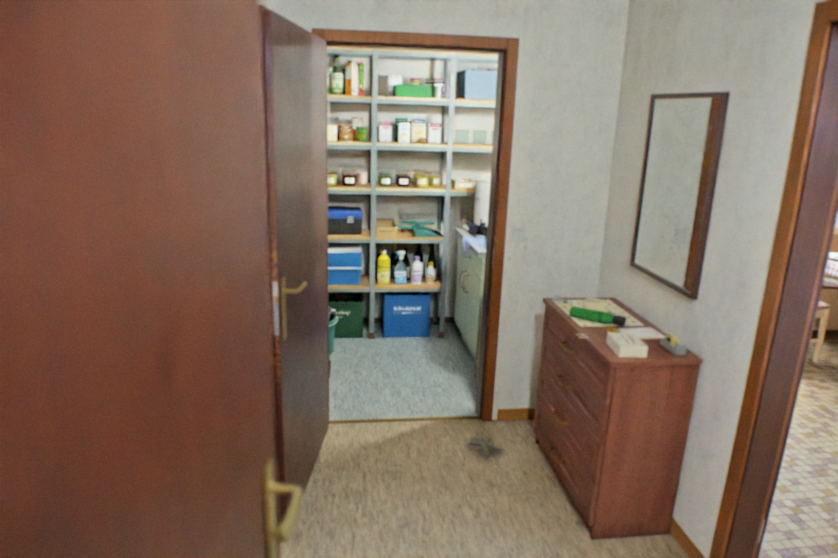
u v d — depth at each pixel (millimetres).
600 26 2925
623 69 2980
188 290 693
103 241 513
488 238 3232
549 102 2997
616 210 3072
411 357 4292
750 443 2041
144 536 607
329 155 4545
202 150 714
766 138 1962
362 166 4597
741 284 2095
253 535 986
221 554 836
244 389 912
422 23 2825
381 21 2801
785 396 2001
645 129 2768
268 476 1042
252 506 975
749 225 2052
